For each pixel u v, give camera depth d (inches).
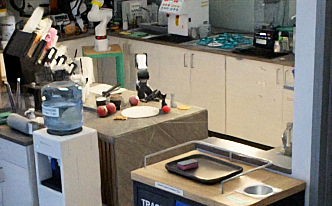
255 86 301.22
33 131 222.24
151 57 339.49
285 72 287.24
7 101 254.93
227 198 155.20
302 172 162.26
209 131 327.70
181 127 231.12
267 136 303.51
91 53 332.55
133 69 350.16
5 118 232.32
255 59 296.64
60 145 208.02
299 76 156.33
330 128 156.64
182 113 233.37
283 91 292.01
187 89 328.62
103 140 219.86
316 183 159.76
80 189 215.82
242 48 311.54
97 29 335.36
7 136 222.18
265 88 297.89
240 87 307.33
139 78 229.45
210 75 316.88
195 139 236.08
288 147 201.17
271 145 303.25
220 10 350.20
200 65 319.46
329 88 153.84
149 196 169.82
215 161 172.62
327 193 161.49
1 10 350.89
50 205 218.92
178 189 161.62
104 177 226.35
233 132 316.45
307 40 152.66
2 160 228.47
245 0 338.41
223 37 330.18
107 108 234.55
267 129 302.57
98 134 220.78
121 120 229.74
